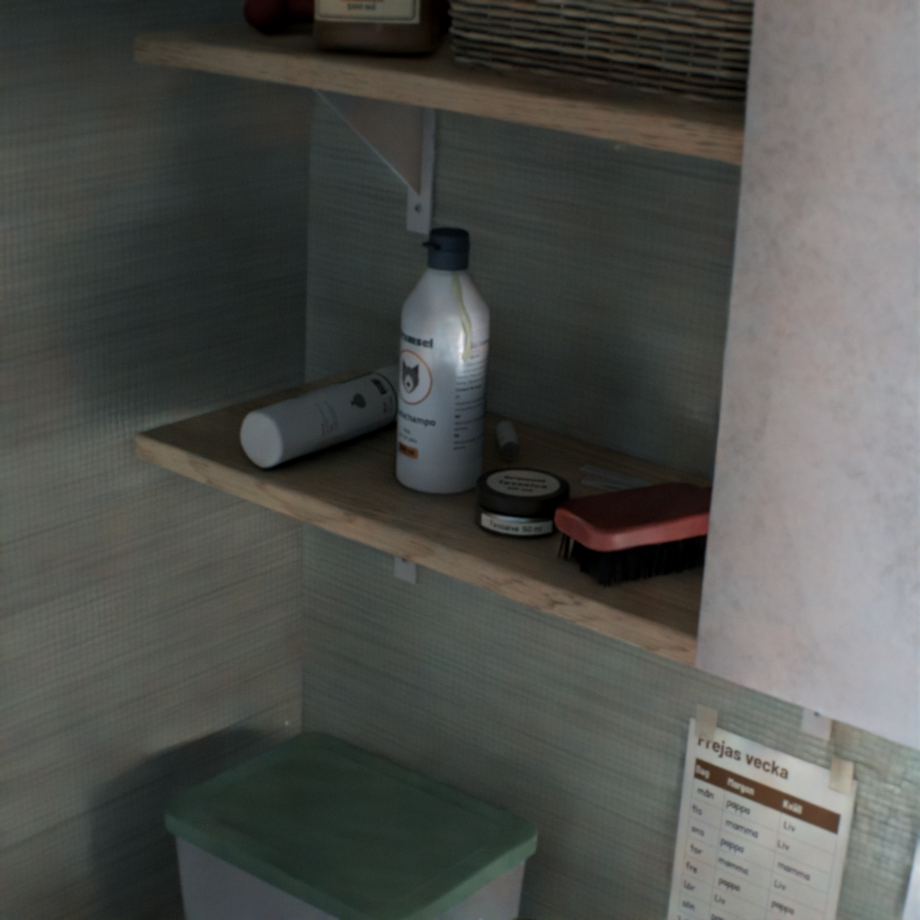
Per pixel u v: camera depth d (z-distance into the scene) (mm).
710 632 935
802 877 1379
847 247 828
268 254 1509
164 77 1365
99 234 1360
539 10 1082
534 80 1102
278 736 1688
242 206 1470
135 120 1355
